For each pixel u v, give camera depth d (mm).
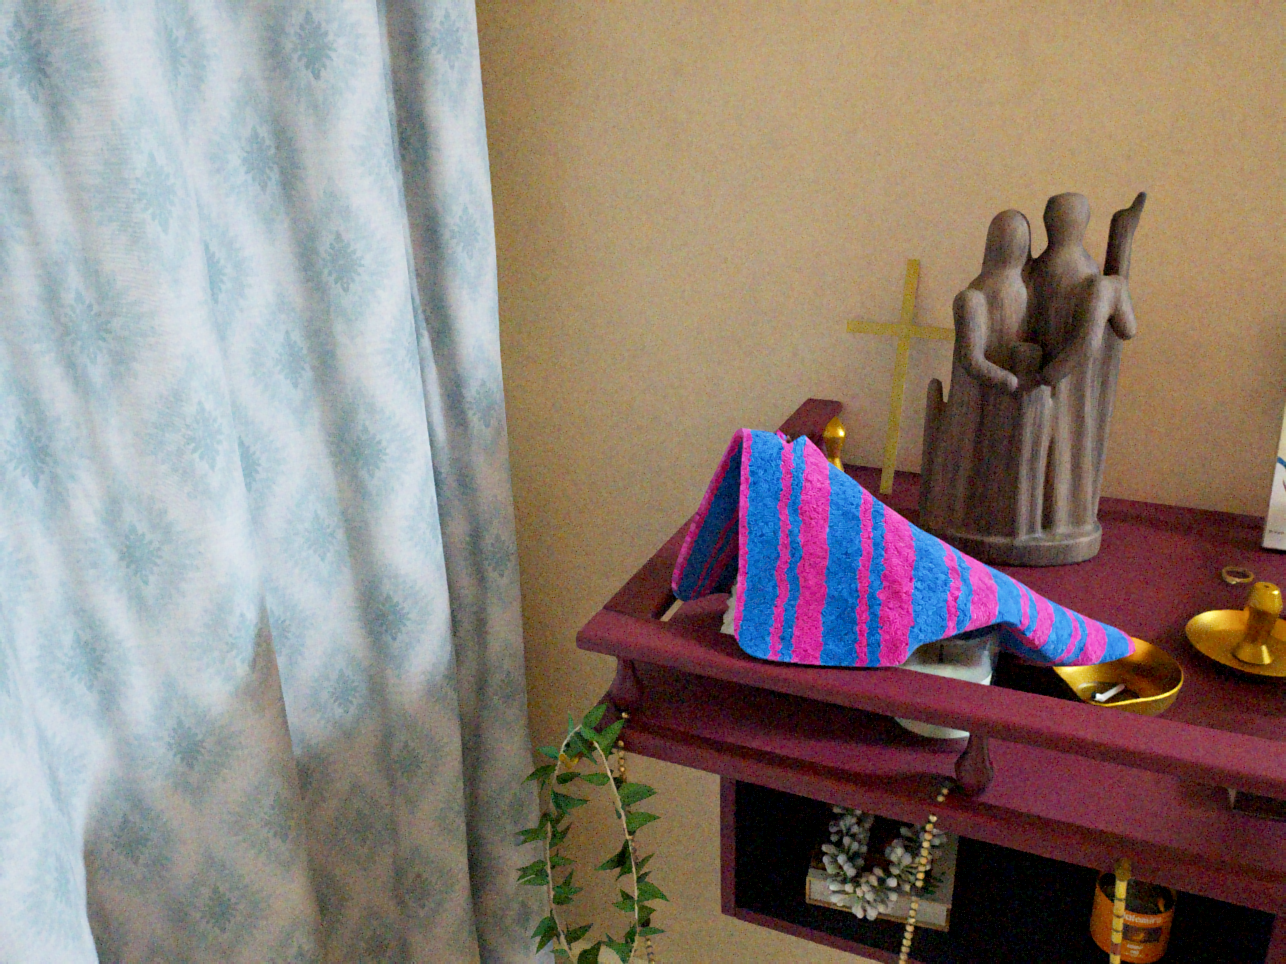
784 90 922
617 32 964
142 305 662
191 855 818
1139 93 816
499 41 1013
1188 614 745
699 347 1042
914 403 975
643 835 1306
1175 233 840
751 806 797
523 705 1134
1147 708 609
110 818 791
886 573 586
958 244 909
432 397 995
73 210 638
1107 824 555
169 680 761
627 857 644
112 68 612
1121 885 535
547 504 1185
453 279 944
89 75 610
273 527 898
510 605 1075
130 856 809
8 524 694
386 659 963
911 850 802
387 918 1087
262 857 829
